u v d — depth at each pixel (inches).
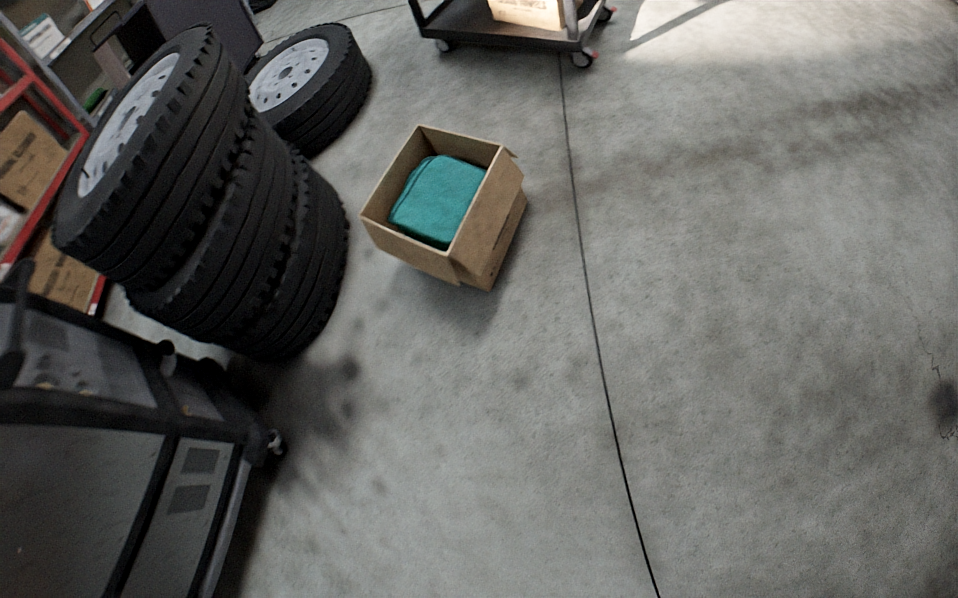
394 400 21.08
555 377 24.79
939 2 77.77
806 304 28.94
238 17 47.05
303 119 35.39
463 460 18.47
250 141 20.11
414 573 8.18
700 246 33.70
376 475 15.14
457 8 54.64
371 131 42.68
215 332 12.38
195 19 33.54
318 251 25.30
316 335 23.40
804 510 14.86
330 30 45.63
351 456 15.69
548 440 20.83
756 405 22.80
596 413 22.77
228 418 9.61
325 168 37.86
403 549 9.95
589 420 22.31
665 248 33.59
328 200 30.36
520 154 41.13
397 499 13.96
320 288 24.41
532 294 29.95
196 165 13.02
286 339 19.63
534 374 24.83
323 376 20.63
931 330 24.80
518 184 31.38
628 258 32.83
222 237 14.31
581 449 20.47
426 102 46.74
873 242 32.85
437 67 52.08
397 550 9.64
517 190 31.19
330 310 25.69
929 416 18.31
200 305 11.15
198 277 11.41
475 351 25.70
